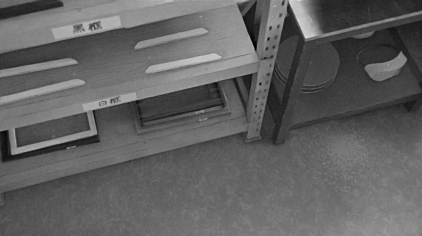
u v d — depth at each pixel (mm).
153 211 1995
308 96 2058
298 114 2019
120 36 1695
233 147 2125
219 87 2074
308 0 1565
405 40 2386
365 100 2051
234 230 1962
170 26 1717
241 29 1713
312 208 2006
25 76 1619
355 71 2115
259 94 1839
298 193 2034
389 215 1998
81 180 2053
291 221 1981
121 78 1619
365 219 1989
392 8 1551
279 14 1517
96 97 1585
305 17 1535
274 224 1975
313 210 2002
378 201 2023
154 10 1312
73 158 1948
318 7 1553
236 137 2147
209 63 1651
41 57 1653
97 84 1608
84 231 1957
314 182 2056
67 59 1635
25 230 1959
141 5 1295
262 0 2151
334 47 2171
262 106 1925
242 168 2081
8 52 1660
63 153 1955
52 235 1950
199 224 1972
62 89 1596
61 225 1968
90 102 1588
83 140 1963
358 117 2197
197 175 2066
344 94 2063
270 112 2077
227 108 2029
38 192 2029
